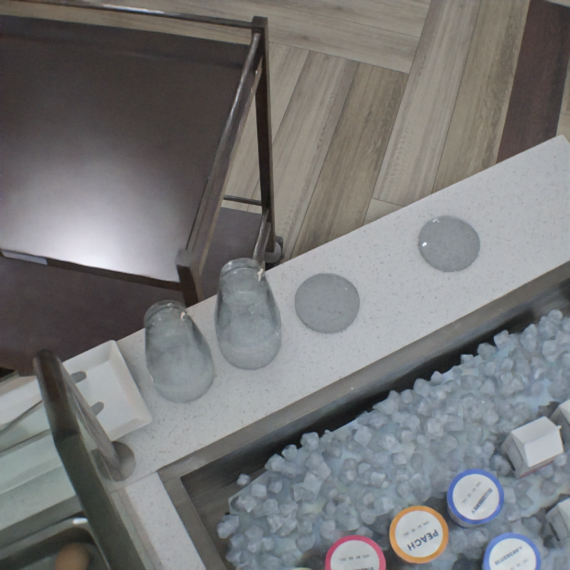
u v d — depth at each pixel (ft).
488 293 4.344
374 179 8.034
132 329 6.320
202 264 4.510
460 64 8.677
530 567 3.676
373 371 4.147
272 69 8.620
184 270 4.219
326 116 8.357
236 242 6.651
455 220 4.533
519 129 8.316
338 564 3.689
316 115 8.362
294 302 4.315
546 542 4.026
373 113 8.378
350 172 8.067
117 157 4.739
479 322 4.265
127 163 4.721
